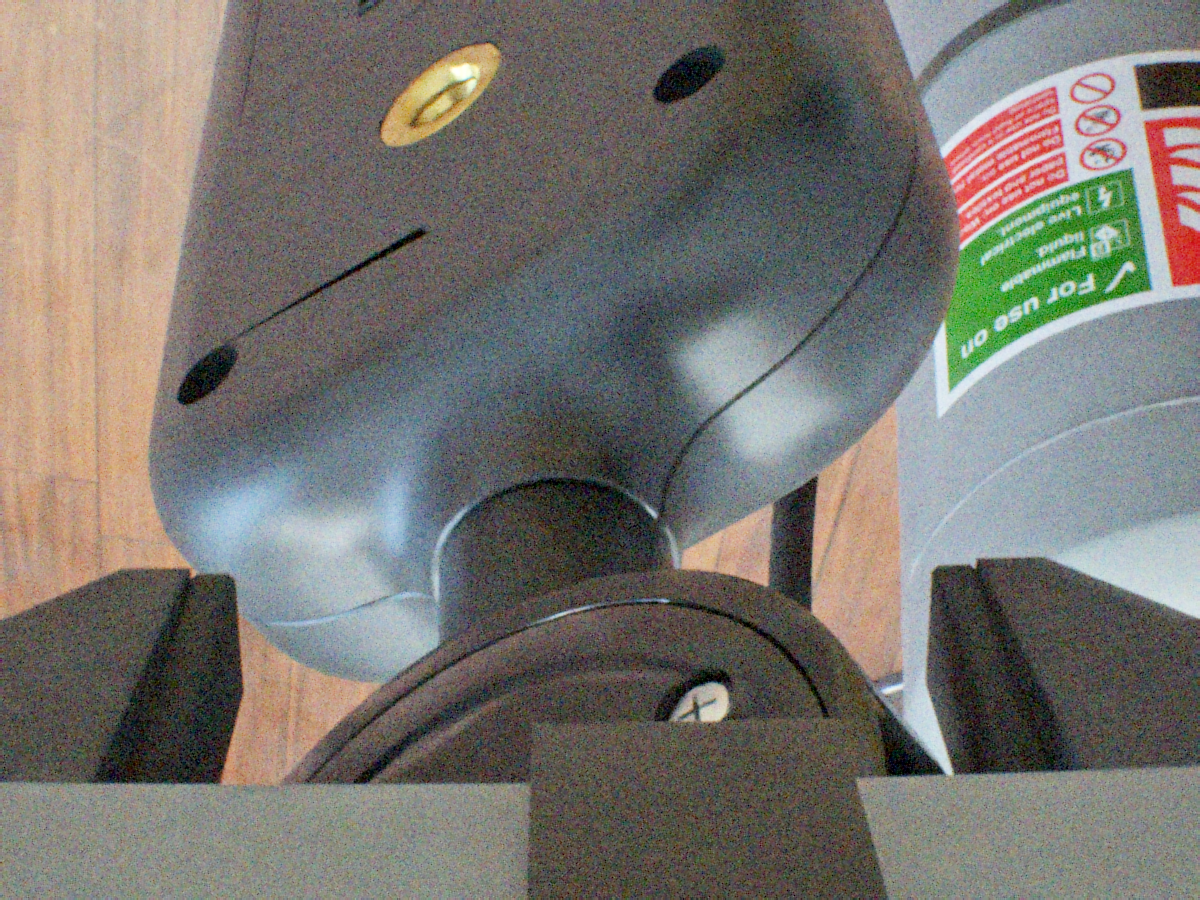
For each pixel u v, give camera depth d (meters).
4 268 1.386
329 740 0.107
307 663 0.136
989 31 0.824
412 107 0.145
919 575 0.709
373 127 0.145
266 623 0.133
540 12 0.142
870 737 0.086
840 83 0.122
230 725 0.099
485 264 0.124
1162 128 0.747
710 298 0.118
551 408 0.119
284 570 0.127
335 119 0.149
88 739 0.082
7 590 1.600
